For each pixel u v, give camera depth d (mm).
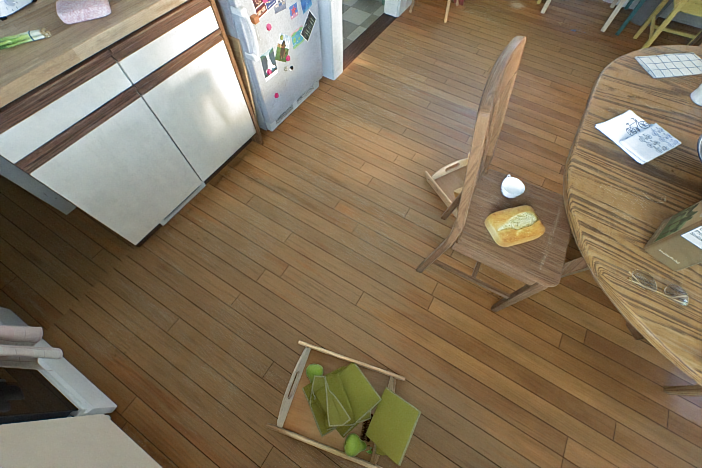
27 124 925
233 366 1340
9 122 892
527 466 1192
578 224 852
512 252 1125
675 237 739
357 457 1179
